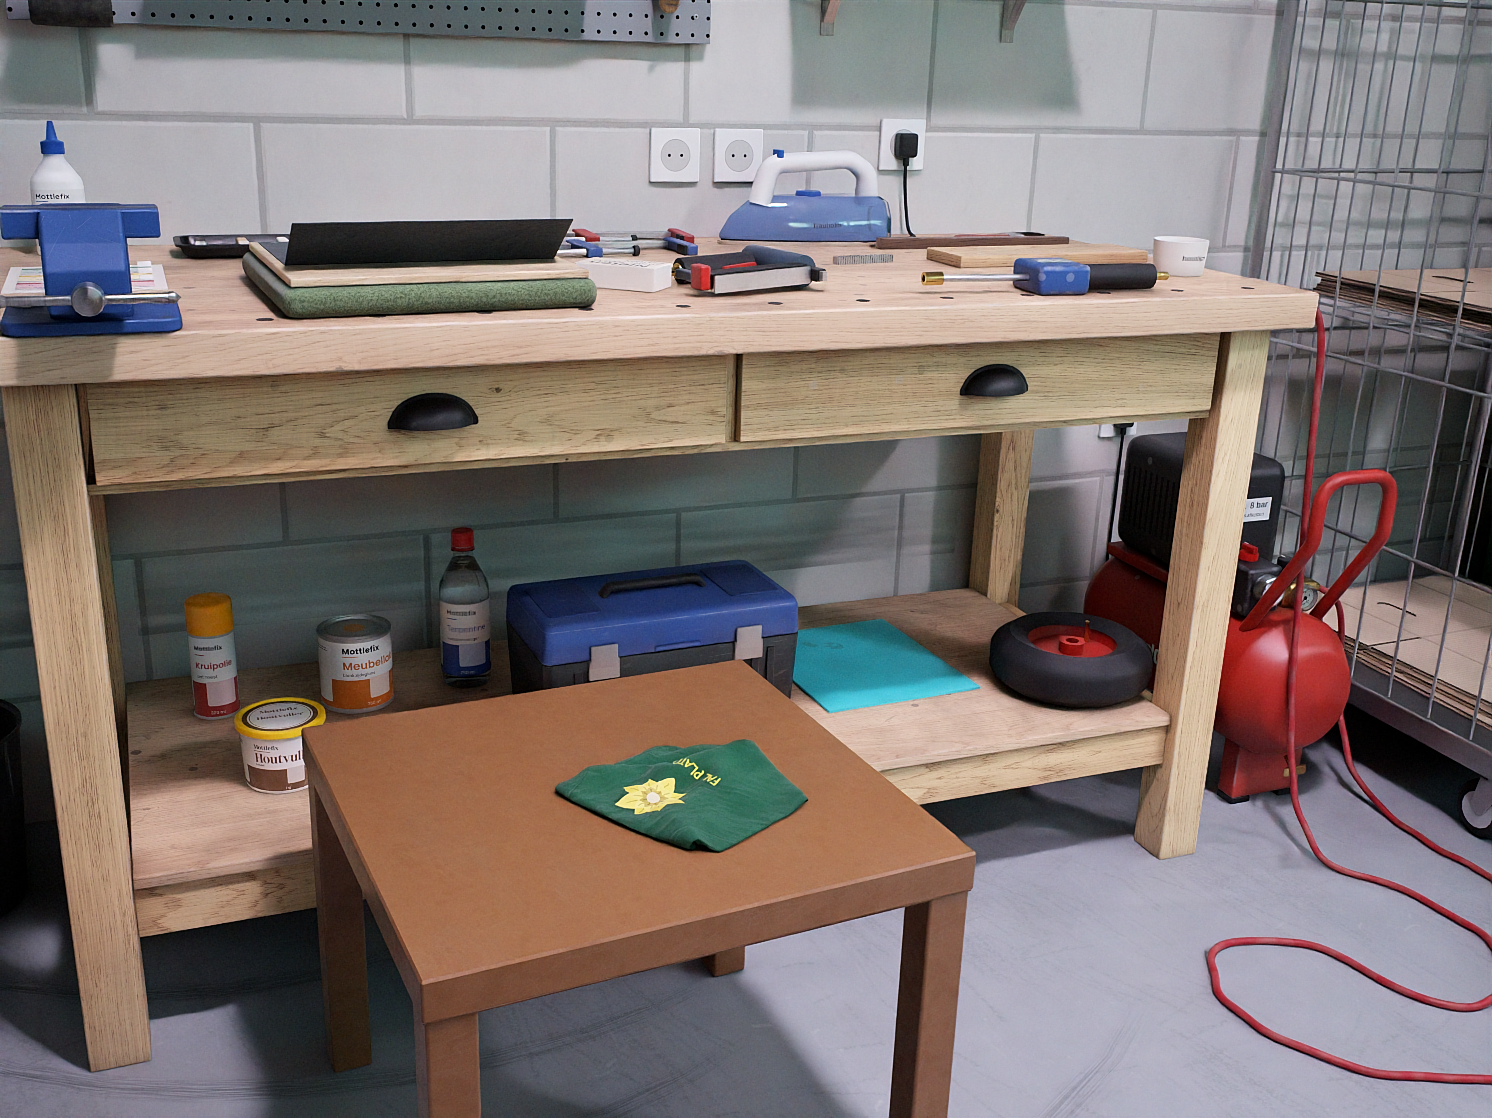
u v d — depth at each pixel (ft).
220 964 6.654
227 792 6.479
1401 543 10.834
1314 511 7.539
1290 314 6.802
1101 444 9.558
